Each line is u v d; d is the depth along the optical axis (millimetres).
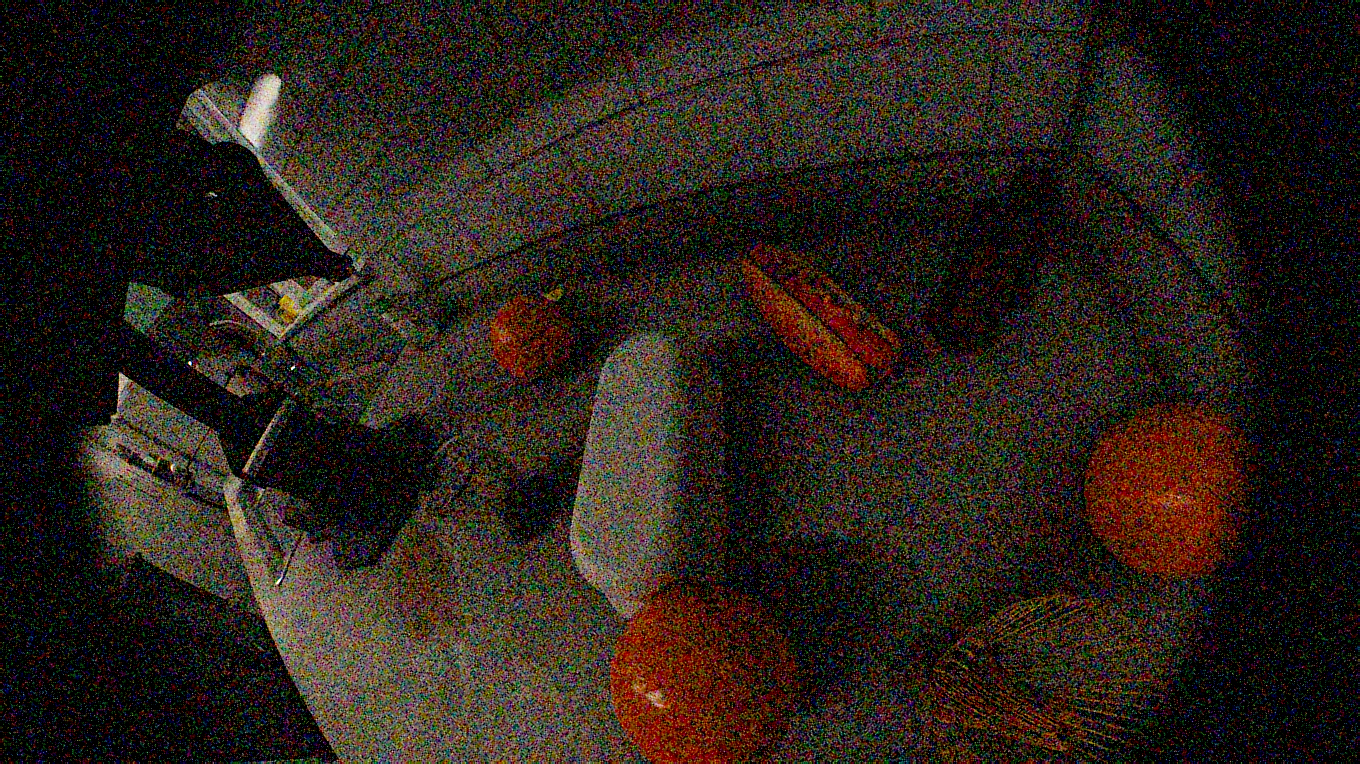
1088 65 125
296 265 103
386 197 373
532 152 311
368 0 172
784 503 196
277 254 91
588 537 160
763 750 90
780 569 176
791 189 292
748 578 179
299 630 282
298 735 792
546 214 378
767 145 270
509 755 157
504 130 291
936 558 146
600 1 189
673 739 89
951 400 186
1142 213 126
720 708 91
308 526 345
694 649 105
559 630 198
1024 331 185
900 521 164
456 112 275
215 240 63
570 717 163
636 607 181
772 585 173
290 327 781
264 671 756
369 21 188
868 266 271
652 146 292
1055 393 157
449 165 329
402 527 308
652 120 270
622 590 144
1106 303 163
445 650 213
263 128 269
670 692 96
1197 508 55
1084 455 133
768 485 205
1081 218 180
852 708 124
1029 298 188
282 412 871
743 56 211
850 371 185
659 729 92
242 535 524
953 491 160
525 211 377
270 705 731
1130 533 79
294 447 266
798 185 287
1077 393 150
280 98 239
